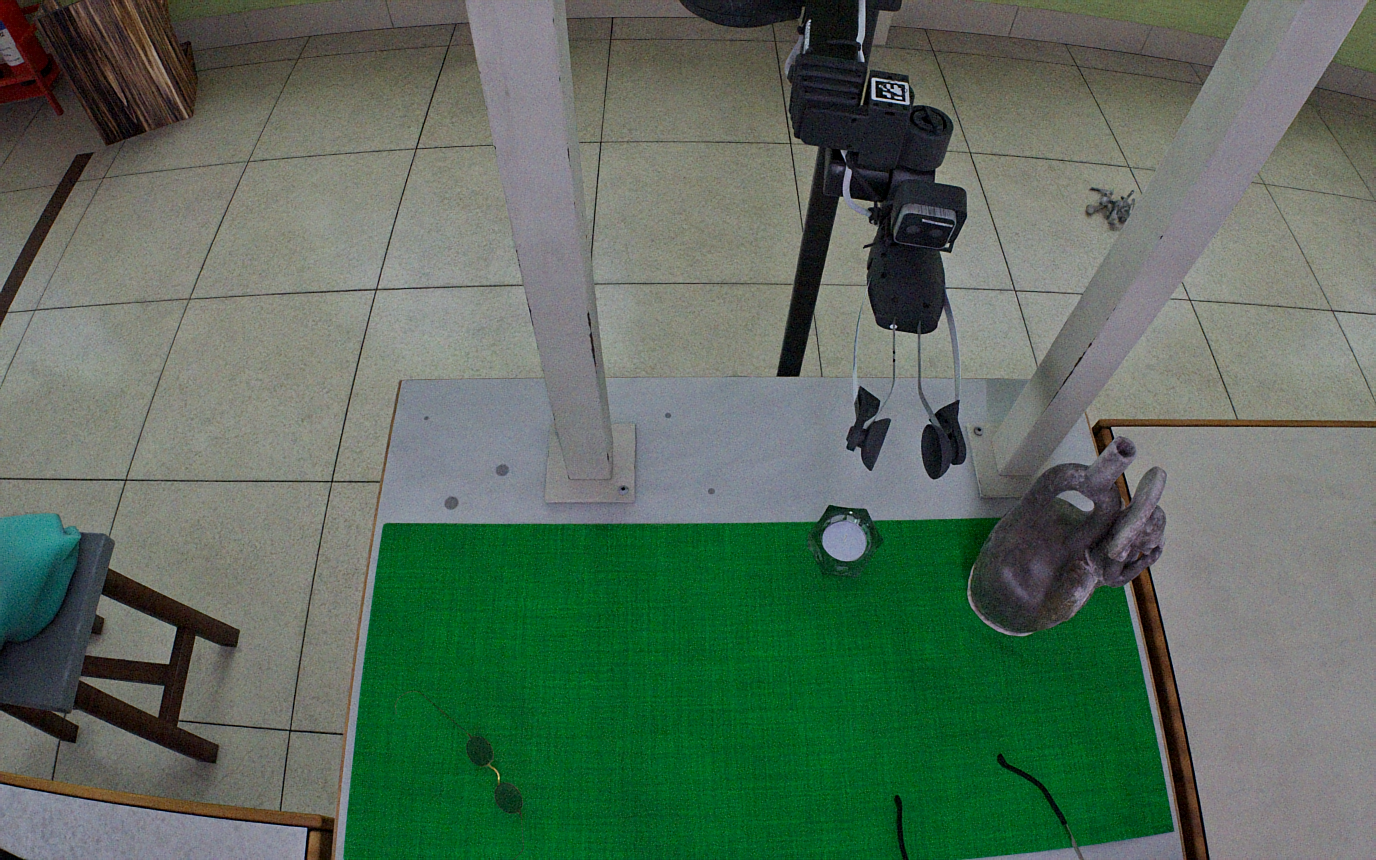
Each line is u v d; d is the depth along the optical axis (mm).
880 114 599
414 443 753
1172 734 639
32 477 1525
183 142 2076
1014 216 1994
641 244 1888
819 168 1008
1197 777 615
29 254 1857
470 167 2012
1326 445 790
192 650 1257
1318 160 2250
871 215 695
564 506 727
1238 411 1721
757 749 626
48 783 569
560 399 618
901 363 1743
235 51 2306
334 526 1508
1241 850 582
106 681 1322
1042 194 2044
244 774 1263
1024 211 2006
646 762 618
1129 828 594
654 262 1861
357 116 2120
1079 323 584
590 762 616
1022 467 737
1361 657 667
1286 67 349
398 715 626
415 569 689
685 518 725
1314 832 586
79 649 931
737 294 1821
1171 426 796
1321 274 1975
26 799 559
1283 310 1893
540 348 560
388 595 676
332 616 1418
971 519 732
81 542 993
